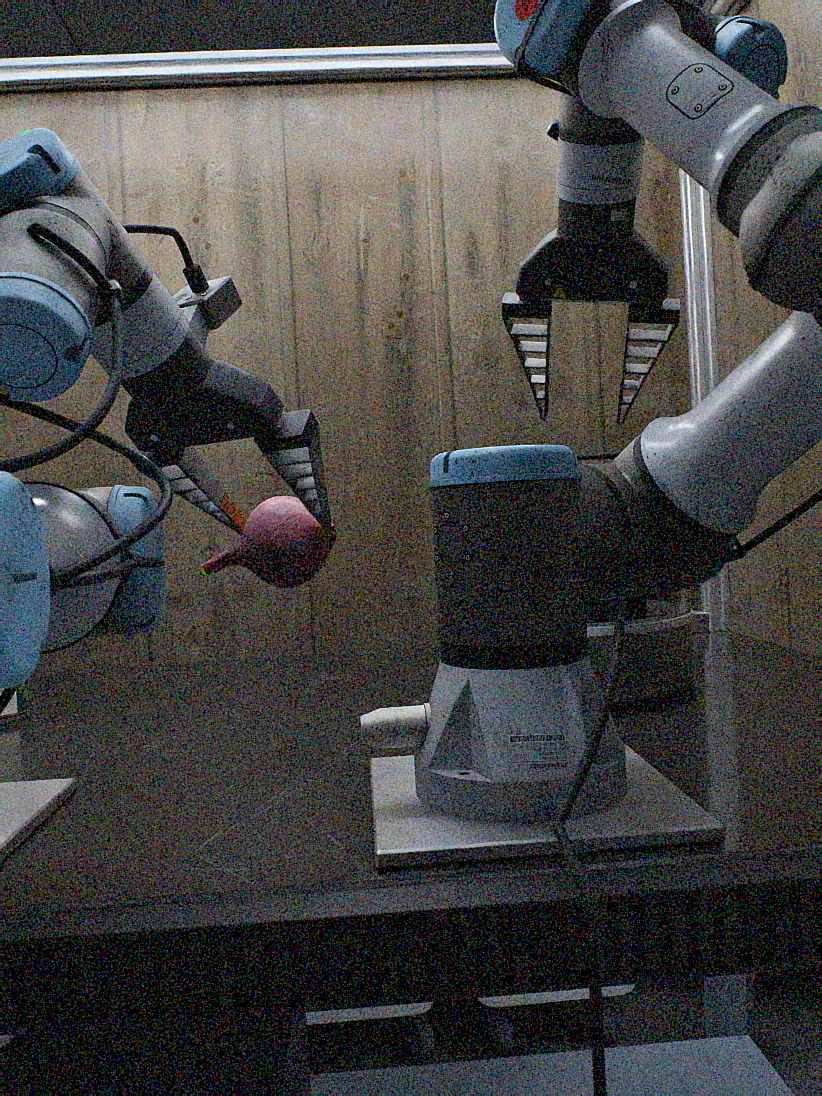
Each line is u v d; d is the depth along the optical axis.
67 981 0.407
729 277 1.161
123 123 1.191
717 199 0.419
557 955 0.421
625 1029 1.635
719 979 1.203
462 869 0.451
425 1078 1.152
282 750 0.709
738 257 1.131
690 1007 1.694
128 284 0.530
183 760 0.694
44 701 0.975
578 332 1.230
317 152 1.206
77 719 0.870
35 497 0.466
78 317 0.437
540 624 0.505
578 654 0.521
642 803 0.506
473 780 0.495
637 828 0.467
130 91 1.190
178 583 1.206
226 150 1.199
